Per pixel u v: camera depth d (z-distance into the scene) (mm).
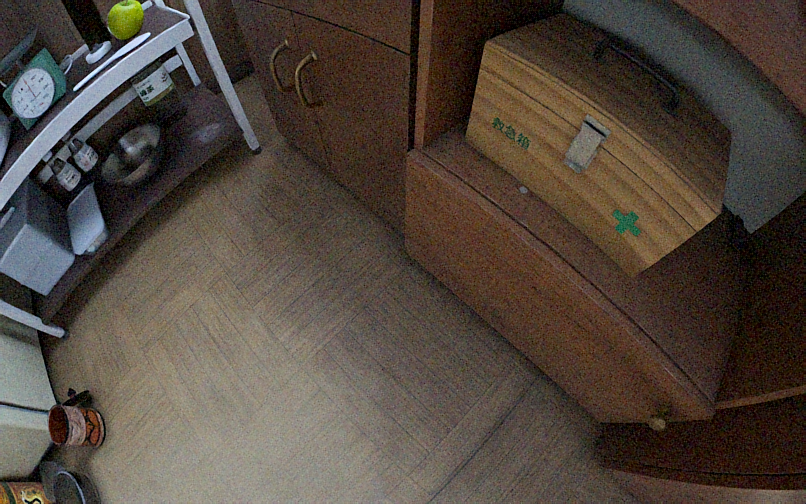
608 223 335
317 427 609
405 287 736
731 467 217
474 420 616
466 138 433
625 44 387
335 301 722
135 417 588
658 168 240
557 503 531
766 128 266
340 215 816
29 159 351
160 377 635
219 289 732
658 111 258
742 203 378
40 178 614
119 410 590
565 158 317
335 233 794
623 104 256
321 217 814
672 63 344
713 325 323
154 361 651
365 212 819
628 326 333
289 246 780
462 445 595
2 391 352
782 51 63
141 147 754
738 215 385
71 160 721
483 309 616
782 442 159
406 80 366
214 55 587
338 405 629
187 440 579
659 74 242
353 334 692
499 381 648
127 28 438
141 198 715
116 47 464
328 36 398
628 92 267
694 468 279
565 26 326
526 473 564
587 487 540
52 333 599
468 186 412
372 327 698
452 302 722
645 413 400
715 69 288
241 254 771
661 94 275
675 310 335
